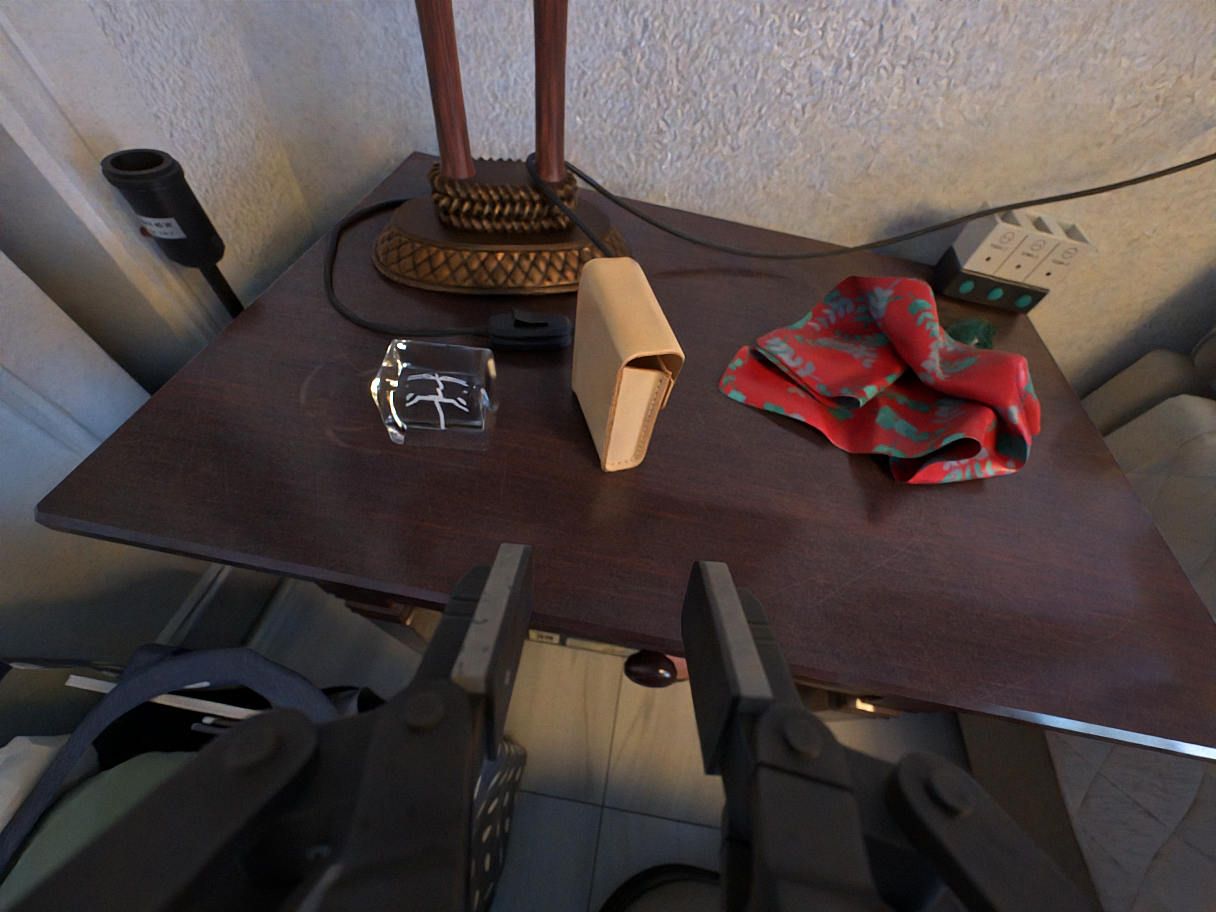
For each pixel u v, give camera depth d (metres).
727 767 0.075
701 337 0.380
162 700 0.315
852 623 0.254
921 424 0.327
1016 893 0.051
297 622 0.735
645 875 0.598
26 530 0.407
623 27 0.420
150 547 0.235
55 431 0.412
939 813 0.058
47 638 0.441
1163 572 0.305
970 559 0.289
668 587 0.251
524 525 0.260
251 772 0.053
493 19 0.429
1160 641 0.274
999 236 0.419
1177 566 0.309
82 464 0.245
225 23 0.458
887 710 0.476
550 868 0.608
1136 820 0.461
